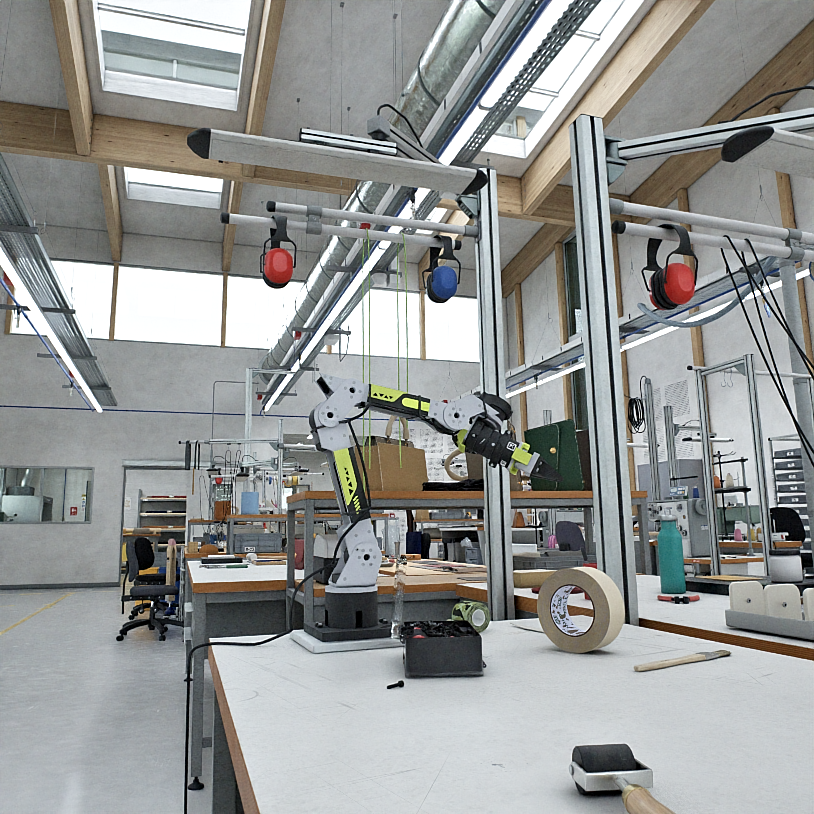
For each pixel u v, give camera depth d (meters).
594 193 1.601
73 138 8.458
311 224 2.003
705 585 1.927
